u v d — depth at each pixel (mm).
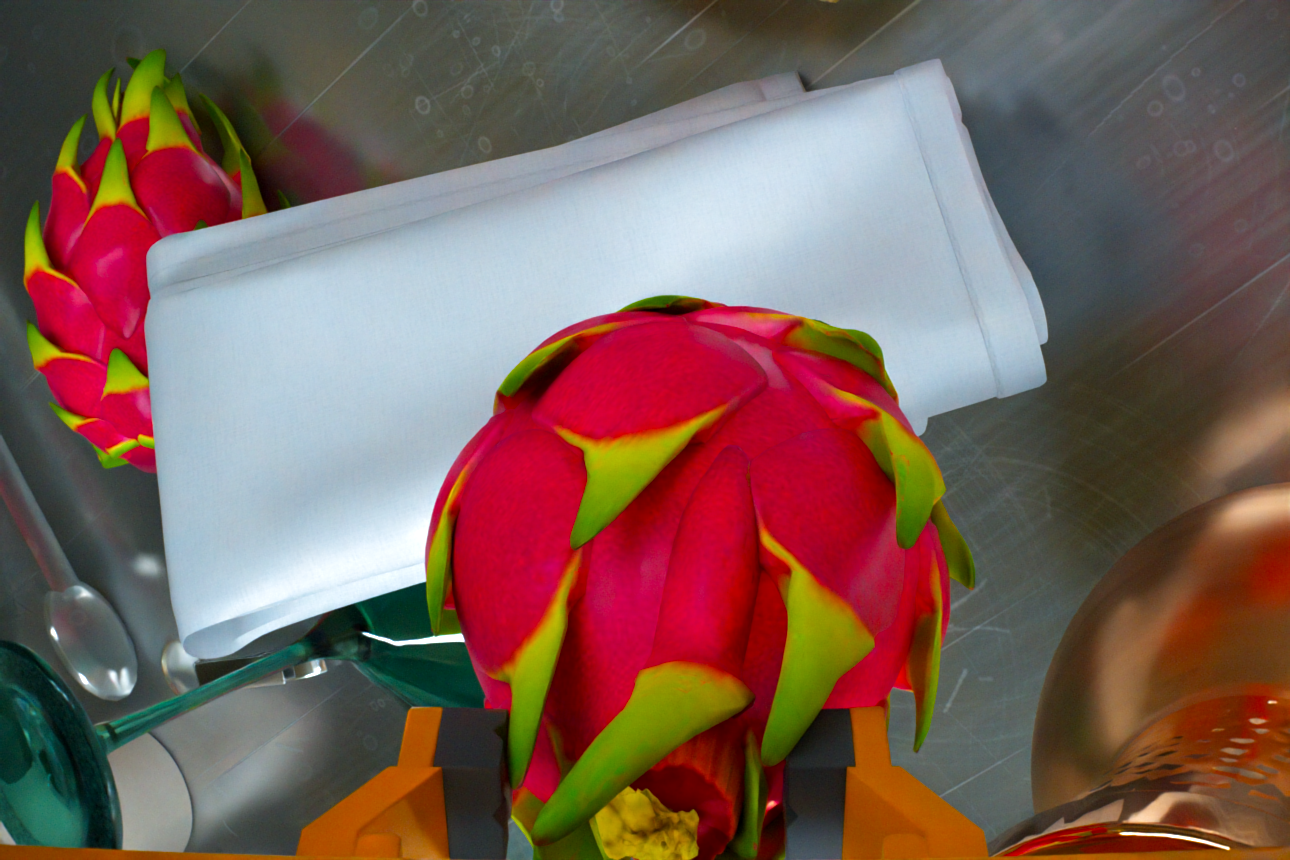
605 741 269
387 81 659
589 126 629
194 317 558
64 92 722
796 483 312
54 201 645
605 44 621
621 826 288
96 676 730
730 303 515
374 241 549
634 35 616
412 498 507
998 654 603
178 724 756
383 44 657
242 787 748
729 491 308
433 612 319
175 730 757
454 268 539
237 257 576
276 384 541
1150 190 555
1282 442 552
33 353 629
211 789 755
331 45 666
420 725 293
